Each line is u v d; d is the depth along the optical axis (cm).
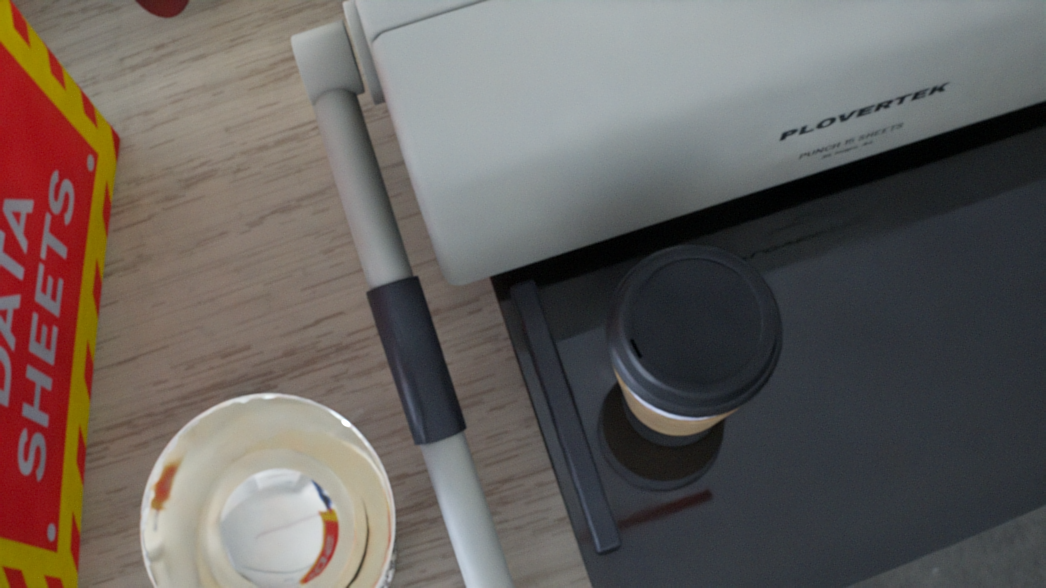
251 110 63.5
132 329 60.1
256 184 62.1
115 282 60.9
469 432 57.4
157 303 60.4
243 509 48.5
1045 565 143.5
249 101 63.7
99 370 59.5
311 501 48.6
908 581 144.4
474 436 57.4
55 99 54.4
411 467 57.1
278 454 48.3
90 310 59.0
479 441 57.3
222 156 62.8
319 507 48.5
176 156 62.9
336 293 60.0
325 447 47.2
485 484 56.6
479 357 58.5
